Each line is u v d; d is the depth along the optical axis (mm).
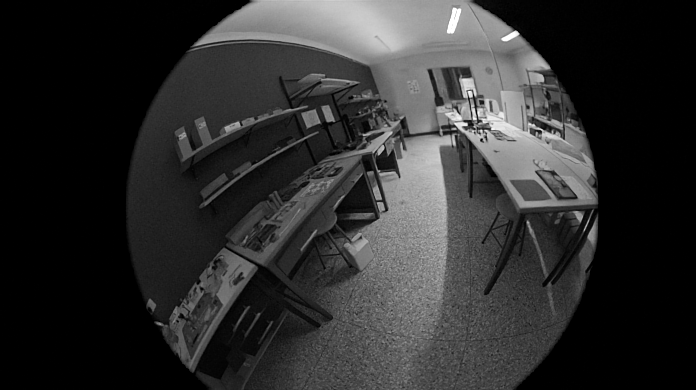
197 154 591
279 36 1013
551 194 349
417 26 1433
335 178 1209
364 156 1658
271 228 880
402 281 1177
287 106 1456
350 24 1264
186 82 406
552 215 778
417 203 1922
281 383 594
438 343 693
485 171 1696
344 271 1436
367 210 1900
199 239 749
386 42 2178
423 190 2107
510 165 610
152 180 384
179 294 495
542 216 962
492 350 479
